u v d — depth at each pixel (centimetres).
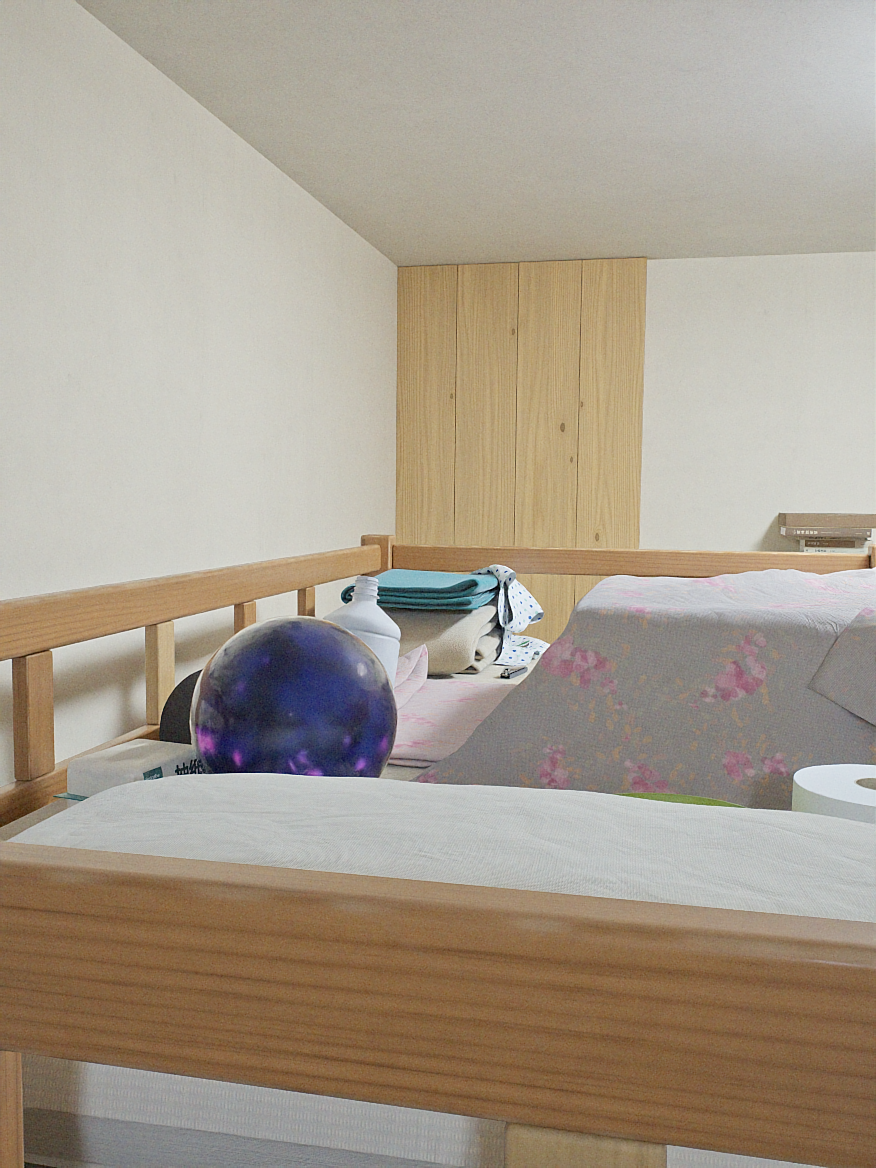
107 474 191.2
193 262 222.1
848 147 246.1
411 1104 29.4
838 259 351.1
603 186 279.0
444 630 190.3
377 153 254.1
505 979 28.3
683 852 59.2
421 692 165.8
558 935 28.0
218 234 233.6
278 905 29.7
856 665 110.5
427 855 54.1
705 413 364.4
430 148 250.0
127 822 62.7
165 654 140.3
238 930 30.0
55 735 177.5
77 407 181.1
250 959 30.0
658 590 137.8
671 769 112.2
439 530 383.4
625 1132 28.0
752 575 150.3
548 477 373.1
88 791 100.8
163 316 210.0
